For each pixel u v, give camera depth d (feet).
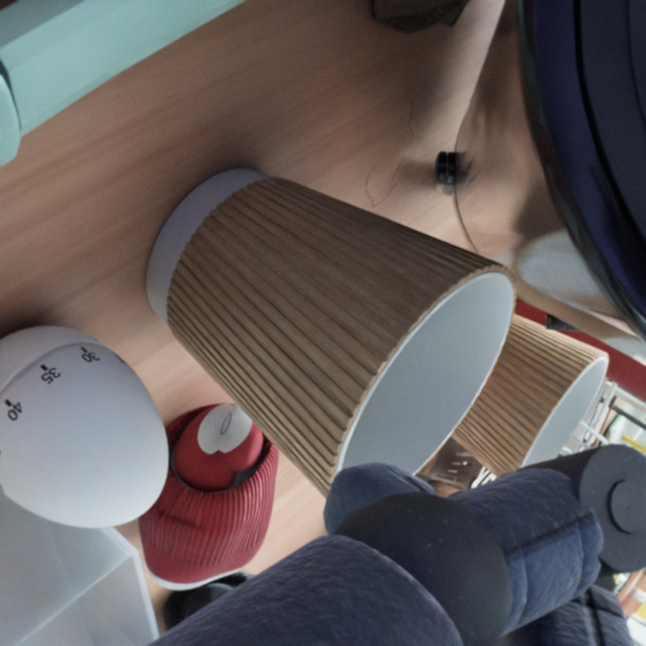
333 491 0.513
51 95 0.710
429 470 2.530
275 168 1.200
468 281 0.926
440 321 1.165
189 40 0.949
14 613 1.267
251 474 1.267
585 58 0.494
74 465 0.854
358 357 0.889
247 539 1.305
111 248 1.032
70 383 0.879
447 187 1.550
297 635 0.270
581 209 0.502
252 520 1.277
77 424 0.860
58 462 0.853
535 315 2.173
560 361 1.678
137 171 0.998
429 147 1.507
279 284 0.962
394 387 1.192
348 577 0.293
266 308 0.961
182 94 0.987
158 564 1.296
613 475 0.369
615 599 0.412
